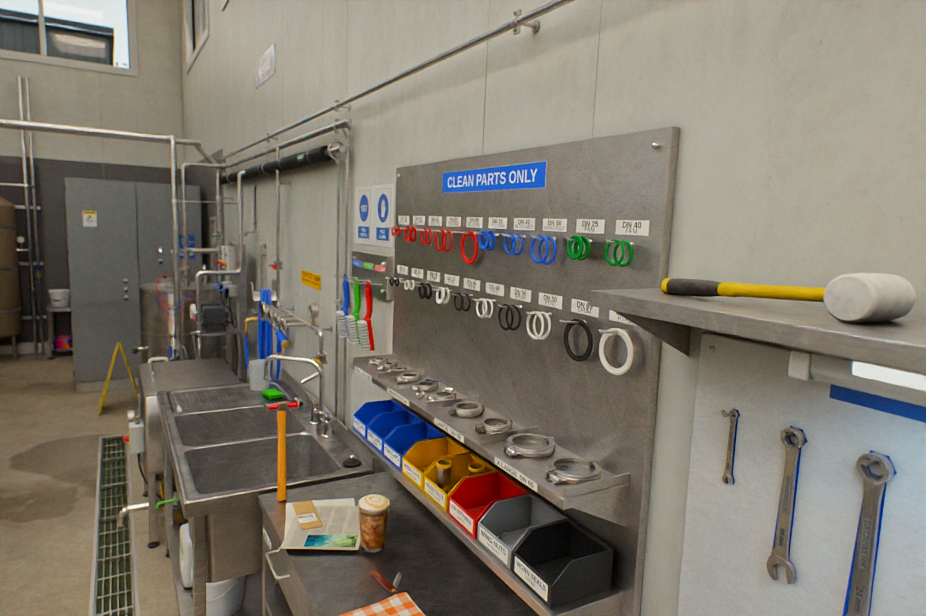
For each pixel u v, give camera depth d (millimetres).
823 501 871
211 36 5773
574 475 1169
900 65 782
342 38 2603
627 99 1187
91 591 2954
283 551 1726
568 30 1332
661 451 1141
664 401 1130
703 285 894
